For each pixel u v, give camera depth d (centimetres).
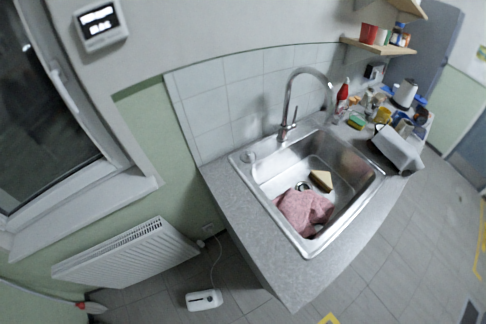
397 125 69.3
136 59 31.8
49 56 21.6
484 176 96.2
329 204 66.6
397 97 89.0
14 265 31.2
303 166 84.4
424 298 64.9
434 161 158.1
